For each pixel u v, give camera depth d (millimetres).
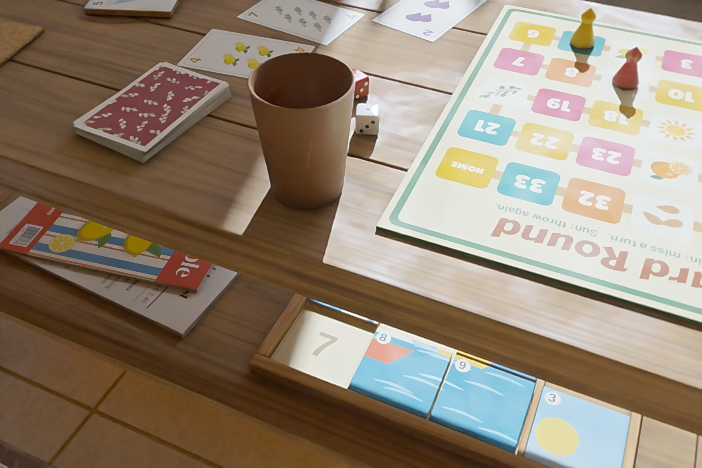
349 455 578
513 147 451
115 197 424
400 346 643
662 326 349
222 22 580
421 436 584
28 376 831
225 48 548
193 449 763
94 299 700
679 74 516
